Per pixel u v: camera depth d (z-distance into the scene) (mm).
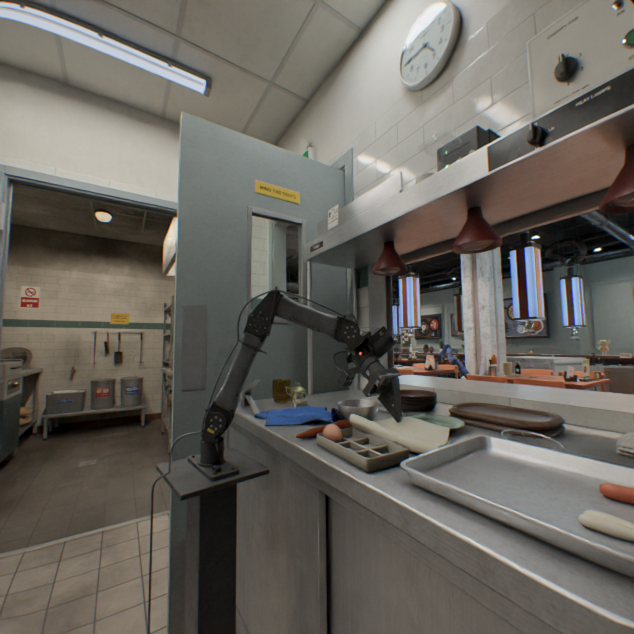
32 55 1849
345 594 643
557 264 6643
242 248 1473
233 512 804
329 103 2015
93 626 1333
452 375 7277
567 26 660
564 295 5549
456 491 432
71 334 4670
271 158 1592
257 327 822
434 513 426
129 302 5117
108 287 4970
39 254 4528
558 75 660
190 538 791
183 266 1321
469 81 1182
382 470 576
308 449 700
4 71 1893
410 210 980
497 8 1098
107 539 1952
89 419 4718
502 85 1076
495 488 487
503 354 4703
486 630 399
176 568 1225
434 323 9986
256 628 956
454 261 8902
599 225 4376
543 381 2997
